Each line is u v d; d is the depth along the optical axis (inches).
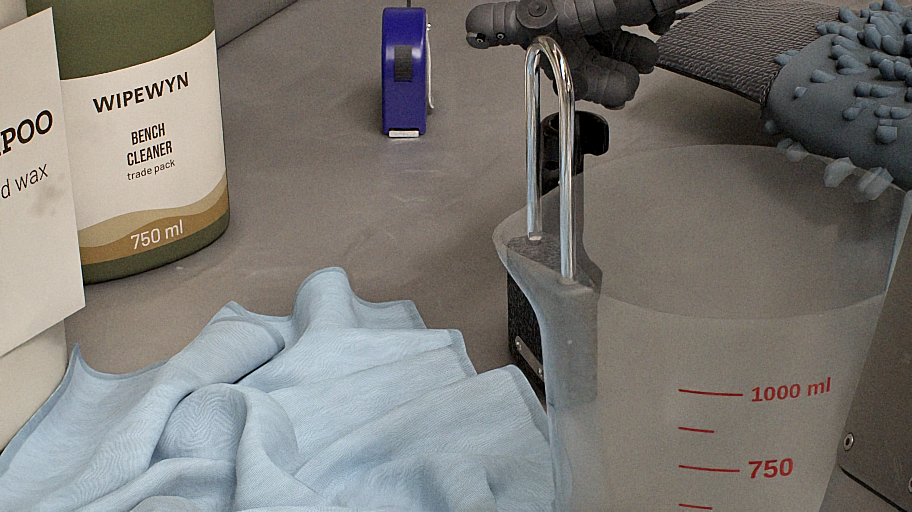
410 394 34.56
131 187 38.33
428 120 44.54
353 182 42.14
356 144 43.63
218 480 32.47
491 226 40.39
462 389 33.61
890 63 40.26
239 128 44.44
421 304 37.90
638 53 36.37
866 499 19.14
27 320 33.41
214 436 33.04
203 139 39.07
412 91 43.48
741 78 42.09
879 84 40.34
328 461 32.53
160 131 38.28
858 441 19.42
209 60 38.76
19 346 33.47
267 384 34.95
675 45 43.34
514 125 44.22
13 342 33.28
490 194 41.54
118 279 38.98
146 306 38.10
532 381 35.58
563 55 32.97
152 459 33.54
